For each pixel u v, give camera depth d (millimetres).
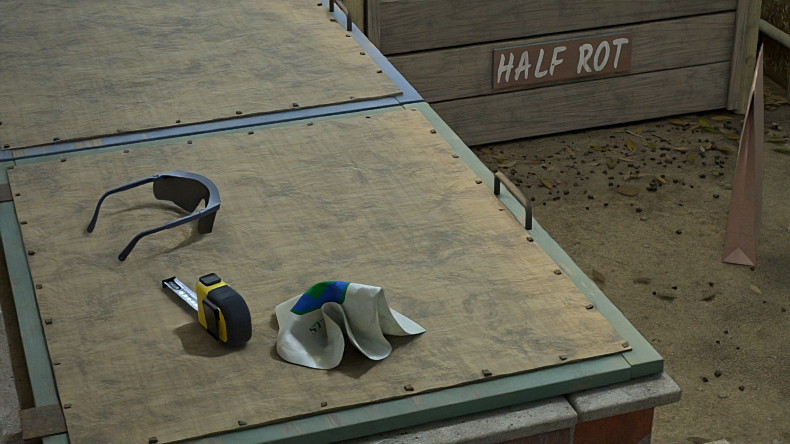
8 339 1893
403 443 1690
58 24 2880
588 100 3913
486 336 1837
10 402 1765
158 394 1729
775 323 3102
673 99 4003
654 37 3893
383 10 3599
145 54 2730
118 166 2296
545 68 3814
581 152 3855
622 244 3420
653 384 1790
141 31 2838
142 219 2132
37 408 1706
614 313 1892
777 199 3619
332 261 2018
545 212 3566
